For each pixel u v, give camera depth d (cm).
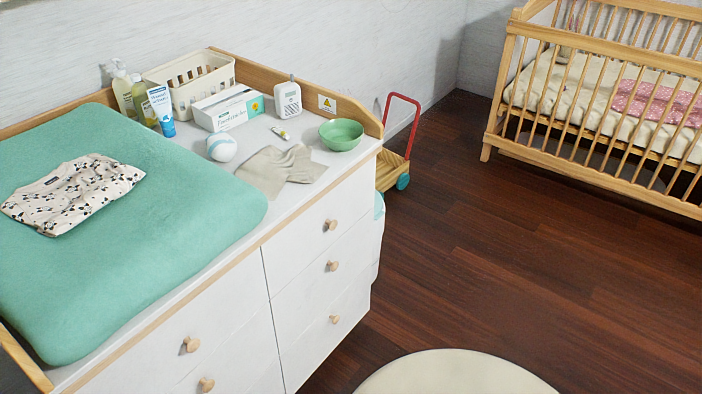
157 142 118.9
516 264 223.9
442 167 282.8
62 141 121.9
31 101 128.4
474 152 295.0
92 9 131.6
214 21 165.2
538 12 255.0
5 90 122.4
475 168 282.1
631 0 260.2
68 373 81.3
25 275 85.7
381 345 190.3
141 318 90.0
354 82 250.0
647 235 239.3
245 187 104.6
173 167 111.9
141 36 146.0
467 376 179.3
